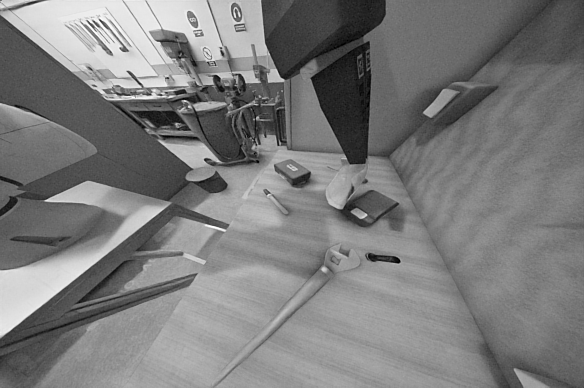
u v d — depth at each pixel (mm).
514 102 186
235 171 1768
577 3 154
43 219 251
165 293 419
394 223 281
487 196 190
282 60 63
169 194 1424
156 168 1246
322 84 85
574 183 130
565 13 160
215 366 158
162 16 1399
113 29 1572
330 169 431
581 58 143
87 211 308
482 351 156
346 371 151
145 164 1156
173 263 963
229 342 171
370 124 382
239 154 1546
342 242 258
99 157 899
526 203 156
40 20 1649
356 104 89
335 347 164
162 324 733
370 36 235
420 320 177
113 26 1527
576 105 139
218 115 1210
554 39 164
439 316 179
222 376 134
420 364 152
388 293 199
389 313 183
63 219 270
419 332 169
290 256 244
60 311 224
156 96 1936
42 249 247
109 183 973
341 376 149
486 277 173
